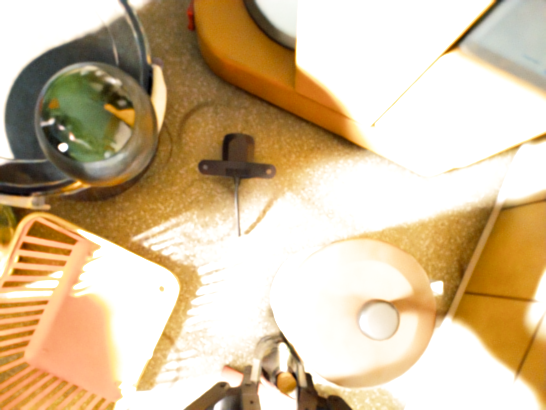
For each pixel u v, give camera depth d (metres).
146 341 0.339
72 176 0.220
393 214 0.353
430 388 0.342
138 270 0.338
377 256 0.217
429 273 0.357
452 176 0.355
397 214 0.353
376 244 0.218
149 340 0.337
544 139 0.335
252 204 0.345
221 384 0.231
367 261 0.216
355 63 0.233
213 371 0.349
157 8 0.335
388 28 0.195
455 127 0.252
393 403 0.359
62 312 0.336
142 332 0.341
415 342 0.220
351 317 0.217
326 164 0.348
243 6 0.294
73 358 0.338
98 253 0.336
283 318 0.254
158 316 0.338
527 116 0.214
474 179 0.356
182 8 0.336
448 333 0.350
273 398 0.338
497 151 0.259
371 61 0.225
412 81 0.226
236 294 0.347
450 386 0.317
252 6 0.291
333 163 0.348
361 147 0.349
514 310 0.285
